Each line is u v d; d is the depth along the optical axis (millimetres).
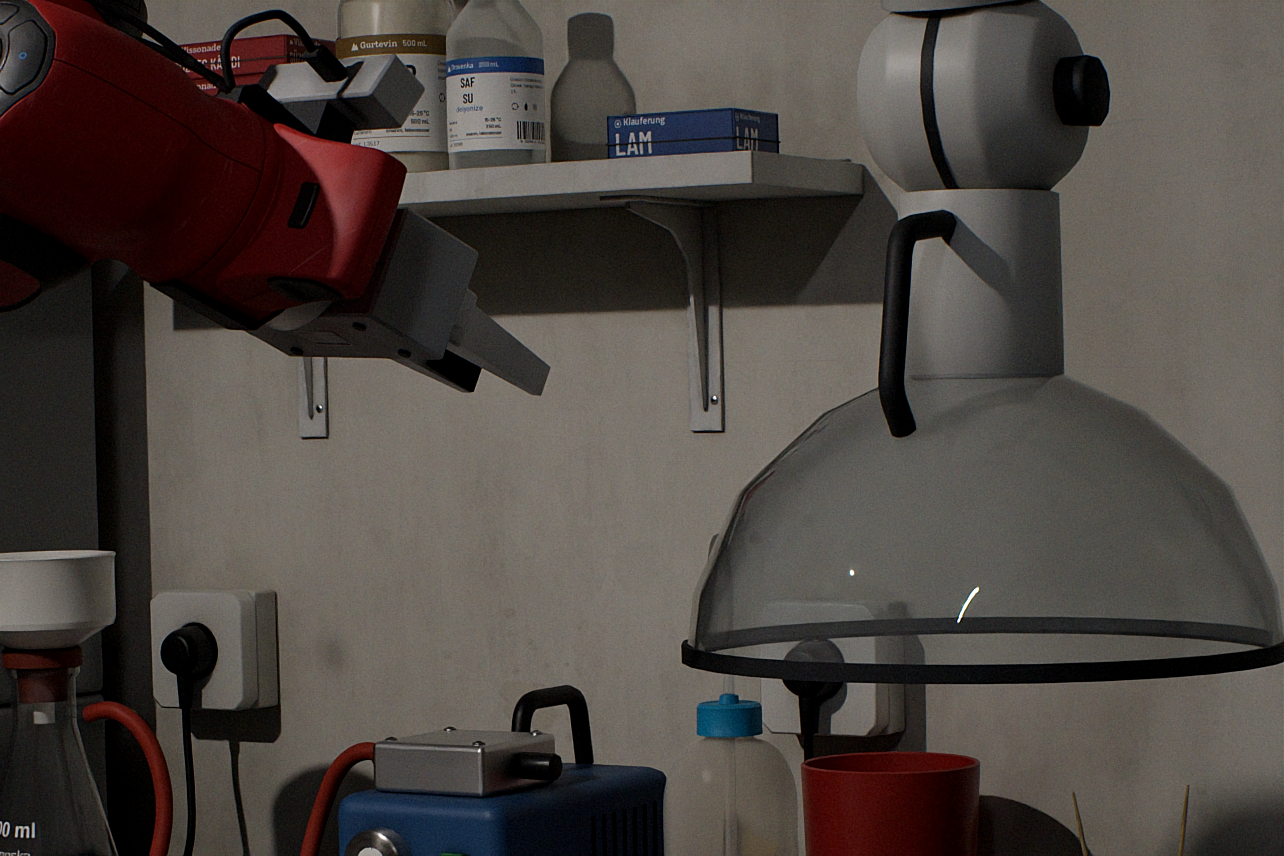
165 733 2400
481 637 2234
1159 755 1961
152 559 2390
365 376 2266
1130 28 1919
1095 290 1953
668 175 1942
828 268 2055
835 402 2063
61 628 2016
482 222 2199
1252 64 1877
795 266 2068
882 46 1423
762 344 2088
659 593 2151
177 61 1395
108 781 2436
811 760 1979
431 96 2096
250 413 2326
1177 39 1902
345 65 1430
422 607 2259
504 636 2223
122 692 2419
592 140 2143
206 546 2361
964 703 2033
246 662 2302
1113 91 1930
